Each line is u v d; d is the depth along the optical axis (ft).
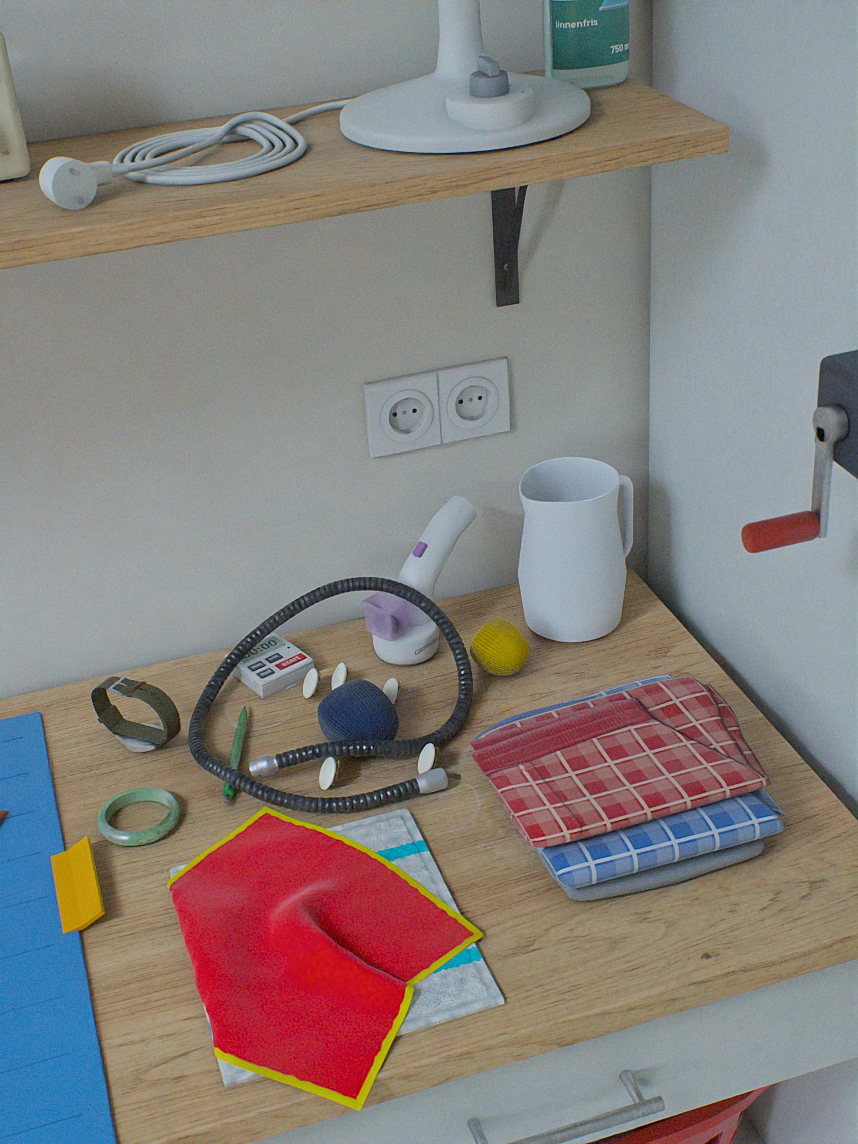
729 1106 4.573
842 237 3.951
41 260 3.658
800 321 4.246
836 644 4.440
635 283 5.194
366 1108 3.786
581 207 5.002
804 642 4.629
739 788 4.183
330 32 4.495
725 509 4.962
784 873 4.156
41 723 4.961
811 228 4.088
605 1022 3.812
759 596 4.858
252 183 3.876
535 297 5.102
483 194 4.876
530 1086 3.937
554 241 5.028
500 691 4.972
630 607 5.358
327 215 3.824
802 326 4.242
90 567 5.059
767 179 4.257
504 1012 3.794
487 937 4.020
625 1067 4.018
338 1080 3.639
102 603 5.134
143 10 4.309
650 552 5.656
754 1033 4.117
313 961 3.912
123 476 4.944
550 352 5.216
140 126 4.452
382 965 3.934
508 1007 3.808
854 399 3.744
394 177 3.841
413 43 4.585
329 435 5.104
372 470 5.216
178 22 4.352
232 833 4.437
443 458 5.280
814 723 4.679
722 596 5.127
